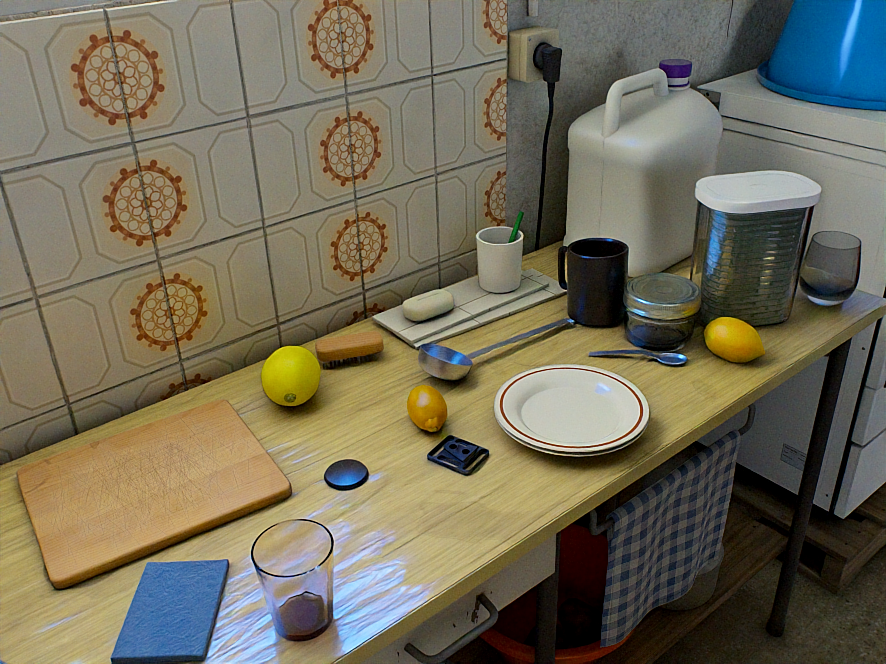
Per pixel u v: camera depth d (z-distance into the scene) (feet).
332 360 3.897
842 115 4.793
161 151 3.420
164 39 3.264
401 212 4.339
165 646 2.543
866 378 5.243
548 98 4.764
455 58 4.196
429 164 4.341
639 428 3.315
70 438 3.529
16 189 3.122
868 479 5.749
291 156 3.809
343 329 4.254
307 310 4.184
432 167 4.361
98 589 2.794
